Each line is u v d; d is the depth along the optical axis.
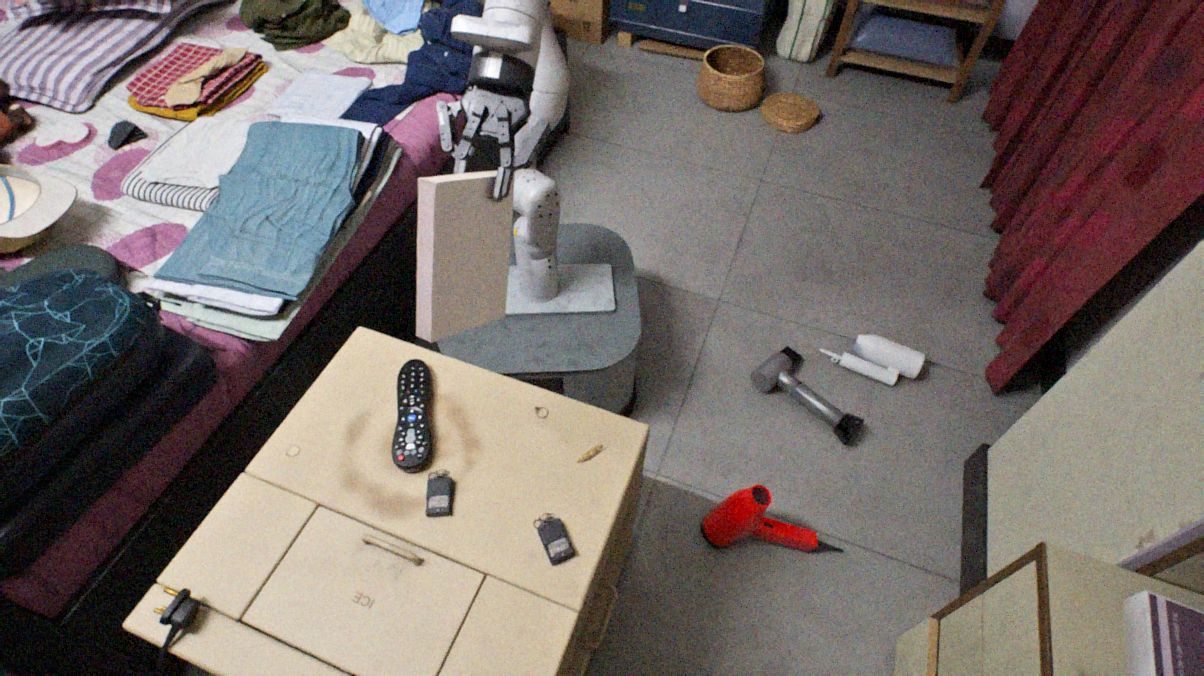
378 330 1.595
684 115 2.534
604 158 2.354
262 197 1.312
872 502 1.544
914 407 1.713
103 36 1.701
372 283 1.509
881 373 1.737
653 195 2.231
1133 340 1.096
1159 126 1.355
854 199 2.237
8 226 1.235
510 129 0.754
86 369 0.907
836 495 1.554
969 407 1.716
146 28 1.761
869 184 2.289
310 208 1.301
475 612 0.846
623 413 1.635
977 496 1.476
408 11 1.855
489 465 0.978
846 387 1.749
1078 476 1.132
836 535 1.492
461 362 1.096
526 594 0.862
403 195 1.560
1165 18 1.416
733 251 2.067
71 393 0.894
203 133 1.520
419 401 1.016
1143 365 1.049
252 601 0.854
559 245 1.646
